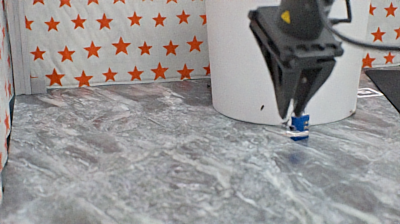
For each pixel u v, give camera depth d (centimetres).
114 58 127.7
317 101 100.0
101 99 117.7
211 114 107.8
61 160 86.8
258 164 84.9
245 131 98.7
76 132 98.7
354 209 71.2
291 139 94.6
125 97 119.0
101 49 126.6
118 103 114.9
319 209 71.2
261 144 92.7
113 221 68.6
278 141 94.0
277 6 75.2
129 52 127.8
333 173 81.6
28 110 110.9
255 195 75.1
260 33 72.9
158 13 127.2
